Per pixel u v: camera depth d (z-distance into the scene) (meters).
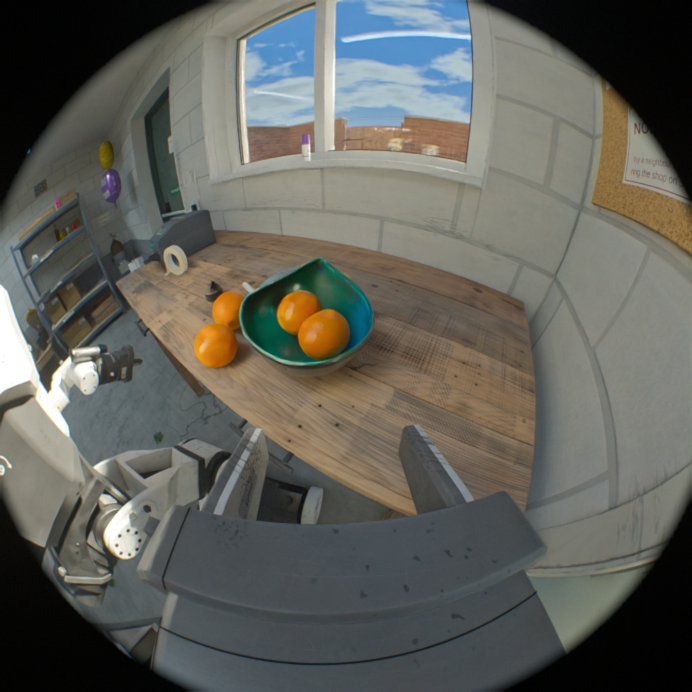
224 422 1.175
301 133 3.212
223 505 0.052
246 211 0.773
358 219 0.596
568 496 0.146
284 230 0.754
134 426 1.063
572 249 0.301
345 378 0.313
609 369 0.157
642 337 0.098
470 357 0.340
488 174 0.340
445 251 0.532
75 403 1.059
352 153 0.550
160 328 0.391
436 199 0.451
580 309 0.260
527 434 0.239
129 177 1.033
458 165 0.436
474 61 0.158
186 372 1.131
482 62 0.149
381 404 0.284
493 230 0.424
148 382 1.329
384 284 0.489
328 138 0.557
